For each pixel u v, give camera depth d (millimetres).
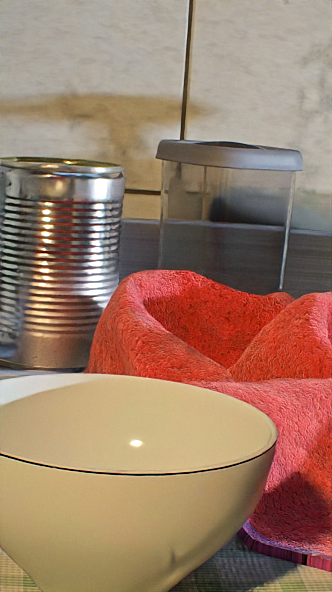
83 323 636
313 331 533
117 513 302
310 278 821
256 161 661
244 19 806
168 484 303
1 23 797
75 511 303
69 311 631
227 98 814
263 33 808
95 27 801
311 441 442
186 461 386
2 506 312
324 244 817
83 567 315
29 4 796
